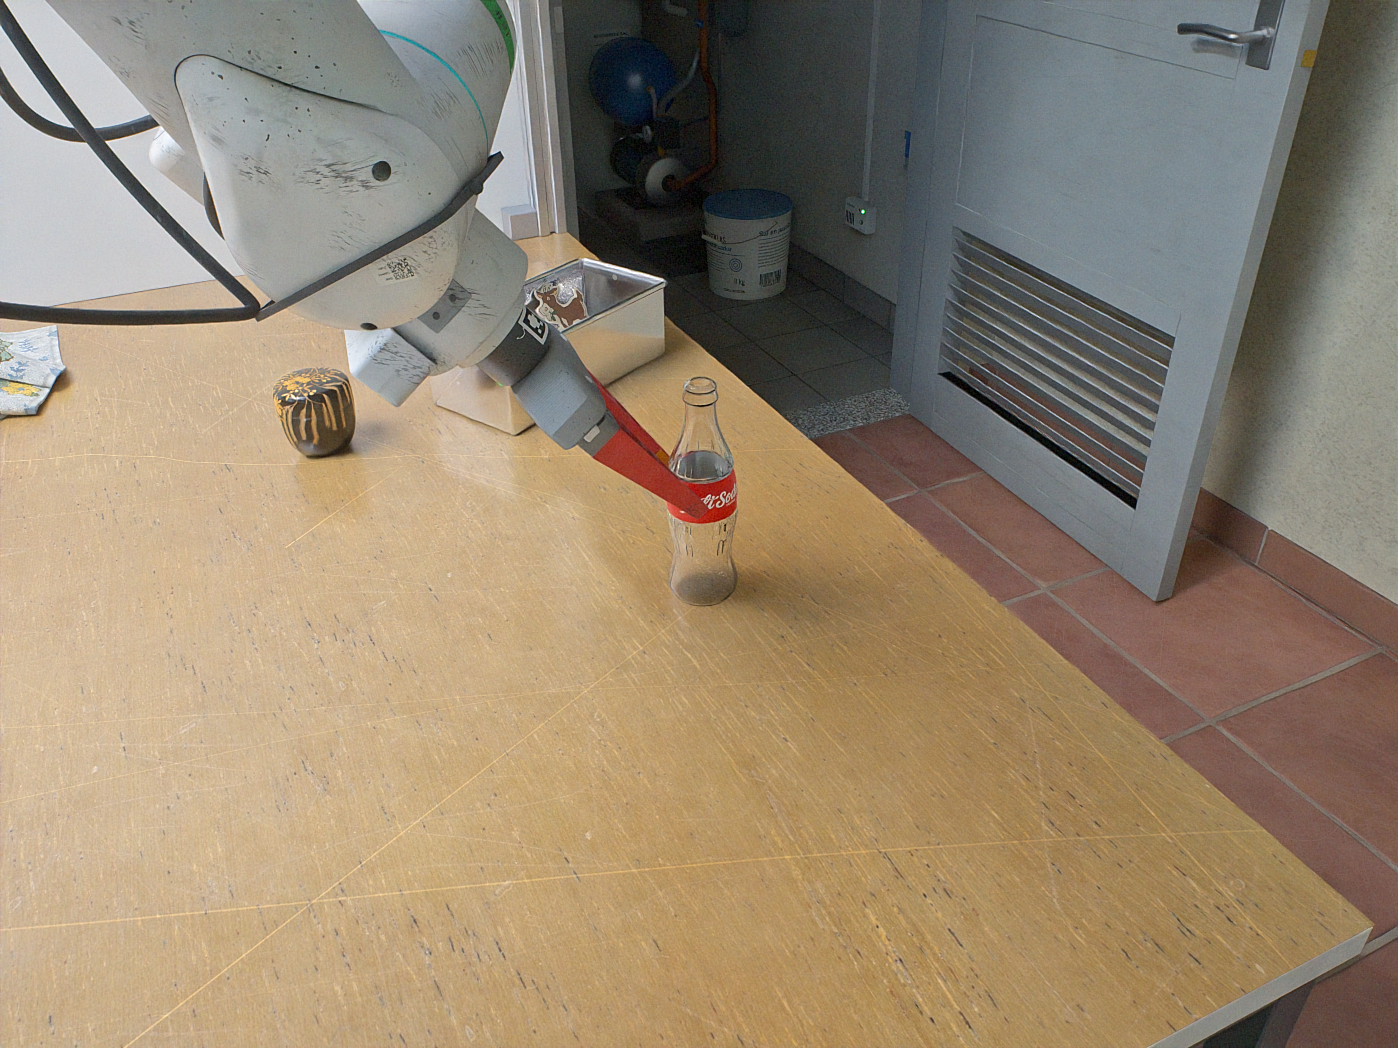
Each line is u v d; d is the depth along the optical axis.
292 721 0.742
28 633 0.825
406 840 0.656
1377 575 2.052
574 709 0.748
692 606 0.840
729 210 3.409
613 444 0.703
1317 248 1.997
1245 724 1.906
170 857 0.648
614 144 4.185
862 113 3.149
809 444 1.043
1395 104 1.809
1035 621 2.148
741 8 3.607
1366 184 1.886
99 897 0.626
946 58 2.377
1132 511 2.178
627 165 3.992
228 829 0.665
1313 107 1.937
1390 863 1.660
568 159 2.152
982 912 0.608
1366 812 1.740
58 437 1.078
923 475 2.608
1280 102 1.676
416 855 0.647
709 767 0.701
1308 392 2.086
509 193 1.533
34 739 0.732
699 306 3.479
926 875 0.629
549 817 0.669
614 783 0.691
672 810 0.672
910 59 2.897
